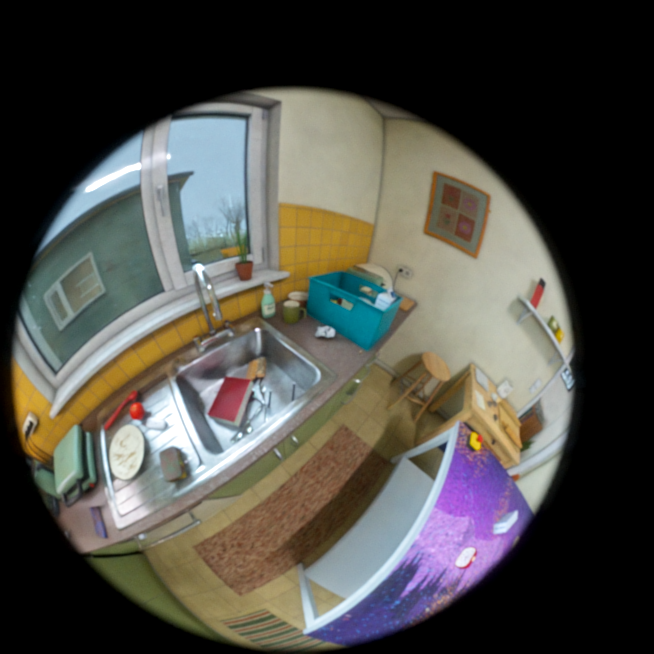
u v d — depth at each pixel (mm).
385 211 831
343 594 302
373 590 141
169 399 476
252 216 540
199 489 306
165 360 593
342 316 671
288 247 706
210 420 607
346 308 695
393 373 1723
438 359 1086
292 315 725
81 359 314
